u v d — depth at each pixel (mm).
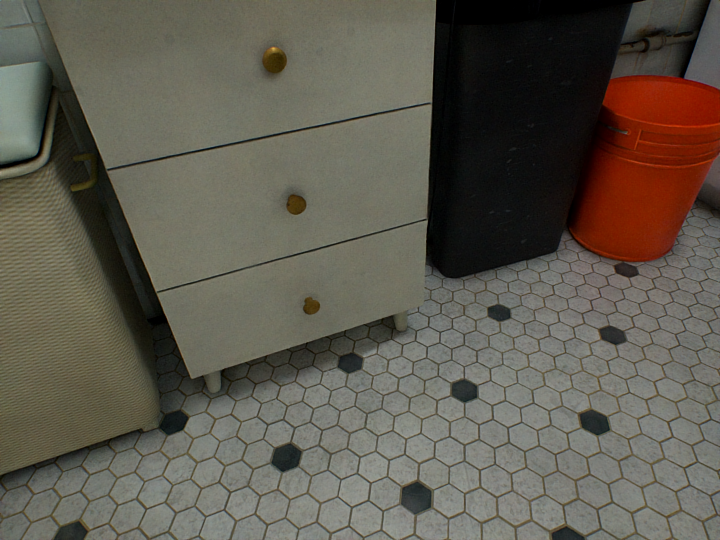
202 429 1000
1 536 860
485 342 1139
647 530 821
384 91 769
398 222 930
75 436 919
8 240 666
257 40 662
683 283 1255
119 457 962
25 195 640
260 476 921
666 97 1303
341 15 682
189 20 620
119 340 839
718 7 1254
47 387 831
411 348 1134
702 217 1459
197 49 642
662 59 1365
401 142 833
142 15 599
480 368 1084
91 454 970
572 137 1133
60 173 709
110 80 626
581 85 1053
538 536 822
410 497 880
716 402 996
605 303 1214
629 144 1136
